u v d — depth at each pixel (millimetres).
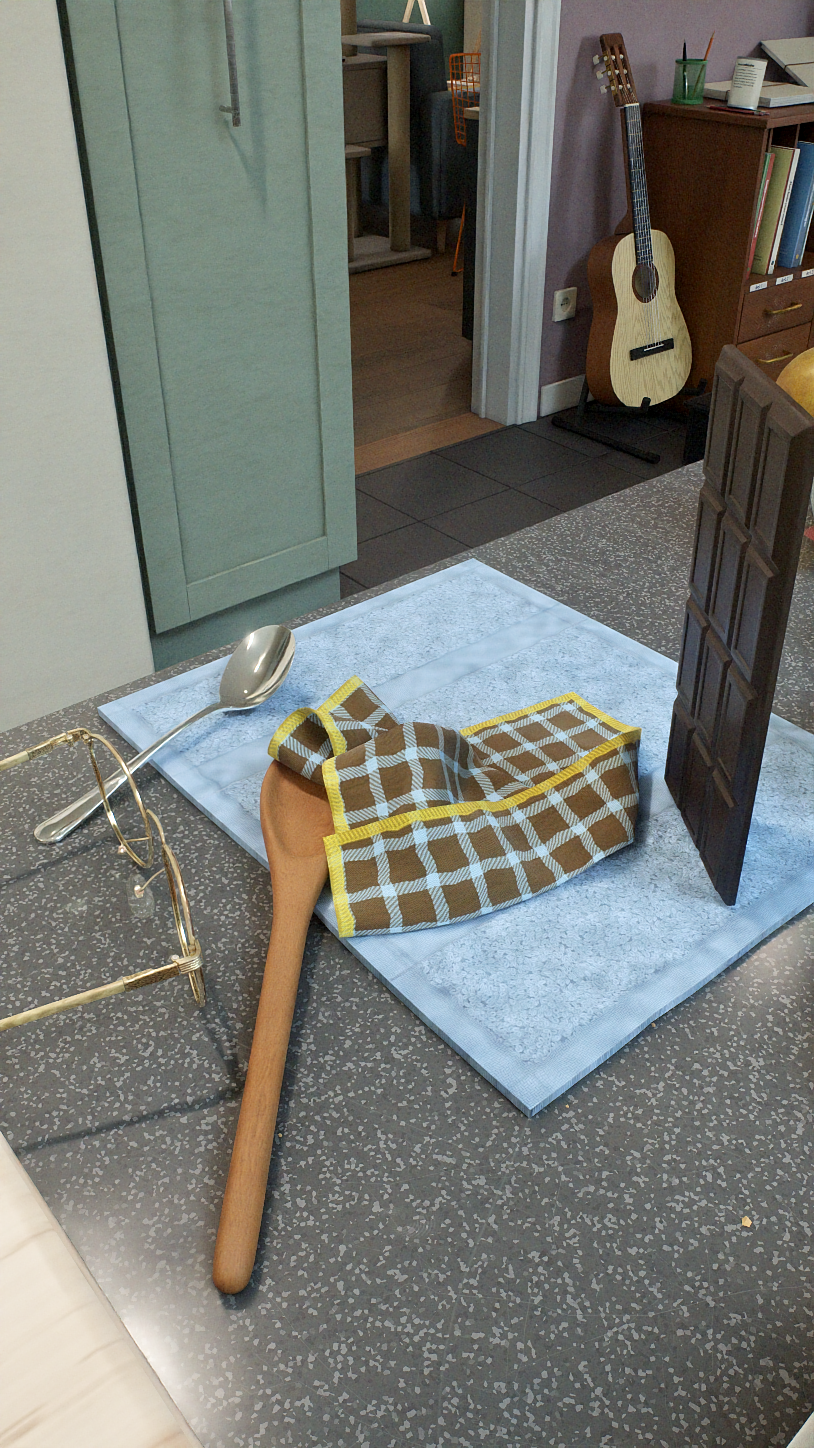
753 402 338
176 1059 362
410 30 4595
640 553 638
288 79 1763
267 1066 344
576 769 441
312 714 450
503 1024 367
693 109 2932
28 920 411
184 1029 371
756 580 349
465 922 403
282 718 505
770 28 3239
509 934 399
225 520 2060
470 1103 348
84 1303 121
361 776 422
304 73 1770
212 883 426
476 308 3203
